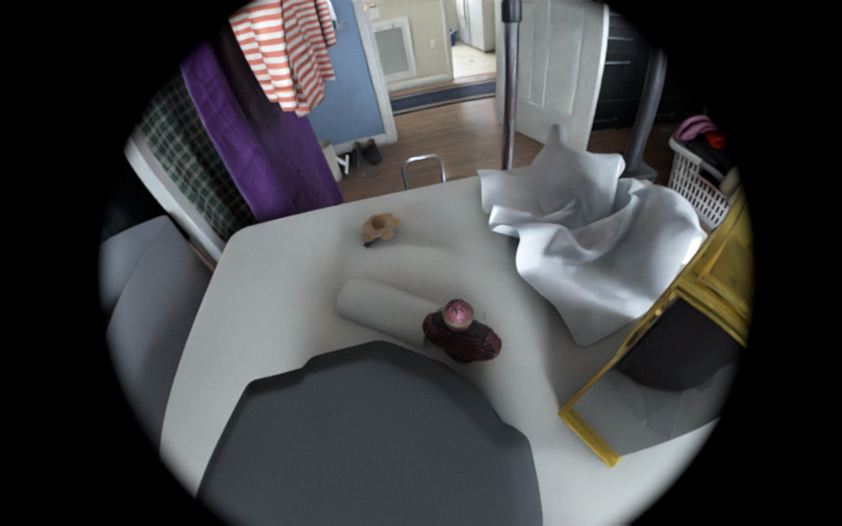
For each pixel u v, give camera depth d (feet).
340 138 6.973
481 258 1.008
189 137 1.517
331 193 2.900
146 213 1.573
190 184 1.455
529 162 5.738
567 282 0.856
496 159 5.982
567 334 0.778
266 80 1.111
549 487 0.554
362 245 1.146
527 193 1.192
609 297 0.793
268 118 1.791
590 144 5.935
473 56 12.621
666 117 5.974
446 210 1.214
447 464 0.401
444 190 1.313
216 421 0.745
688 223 0.677
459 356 0.733
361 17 5.051
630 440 0.448
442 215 1.196
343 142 7.065
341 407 0.458
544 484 0.560
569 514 0.512
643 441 0.415
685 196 4.242
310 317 0.947
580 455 0.584
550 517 0.516
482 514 0.359
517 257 0.893
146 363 0.891
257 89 1.672
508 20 1.541
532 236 0.864
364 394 0.469
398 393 0.468
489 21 11.671
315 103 1.470
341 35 5.277
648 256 0.776
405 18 8.464
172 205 1.159
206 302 1.068
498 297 0.891
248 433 0.434
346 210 1.323
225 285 1.115
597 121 5.822
